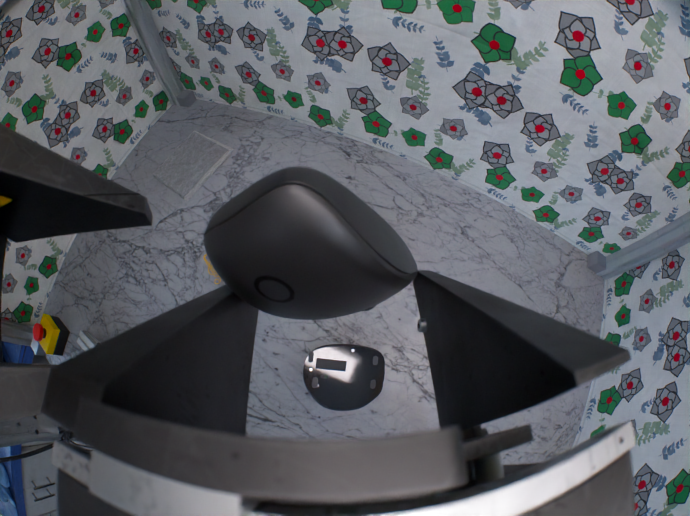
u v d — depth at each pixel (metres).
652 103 0.158
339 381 0.361
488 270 0.470
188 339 0.058
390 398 0.394
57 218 0.056
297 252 0.070
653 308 0.293
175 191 0.490
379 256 0.080
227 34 0.378
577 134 0.290
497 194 0.506
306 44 0.367
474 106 0.357
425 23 0.267
